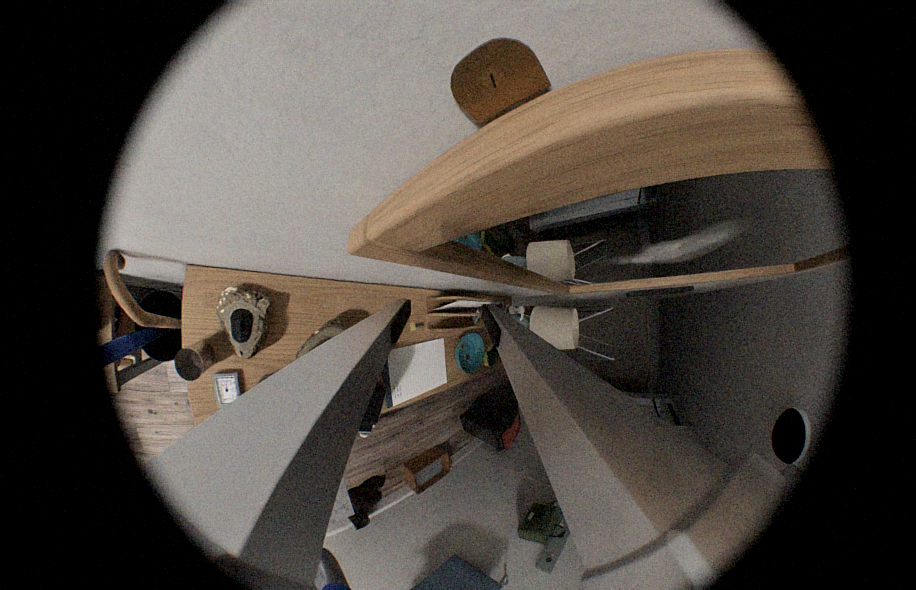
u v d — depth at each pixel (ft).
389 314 0.242
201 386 0.484
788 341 1.016
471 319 2.366
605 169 0.174
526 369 0.165
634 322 11.895
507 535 2.411
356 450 3.118
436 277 1.291
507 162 0.179
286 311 0.963
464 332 2.271
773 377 1.231
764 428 1.082
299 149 0.195
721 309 3.396
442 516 2.928
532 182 0.210
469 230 0.350
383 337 0.197
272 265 0.765
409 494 3.484
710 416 3.210
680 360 6.560
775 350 1.303
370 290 1.440
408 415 4.247
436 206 0.262
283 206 0.321
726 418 2.412
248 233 0.398
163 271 0.508
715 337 3.677
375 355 0.172
